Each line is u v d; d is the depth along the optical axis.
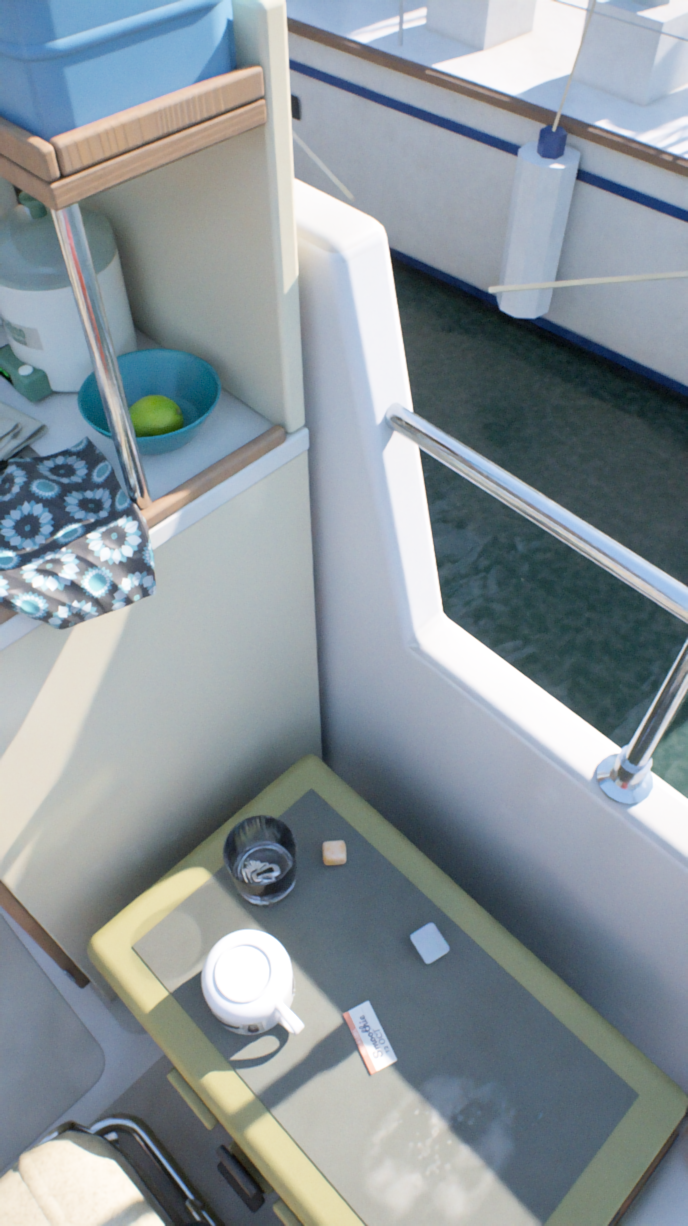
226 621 0.971
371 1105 0.925
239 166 0.672
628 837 0.915
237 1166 0.914
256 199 0.680
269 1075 0.943
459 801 1.180
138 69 0.540
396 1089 0.935
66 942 1.145
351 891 1.068
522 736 0.961
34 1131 1.272
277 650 1.097
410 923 1.044
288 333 0.768
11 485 0.789
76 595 0.736
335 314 0.767
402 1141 0.904
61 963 1.196
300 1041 0.964
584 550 0.742
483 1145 0.902
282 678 1.153
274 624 1.053
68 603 0.733
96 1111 1.291
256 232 0.705
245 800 1.299
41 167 0.523
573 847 1.017
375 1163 0.892
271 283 0.731
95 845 1.051
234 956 0.951
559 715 0.969
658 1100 0.929
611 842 0.947
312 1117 0.918
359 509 0.929
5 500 0.779
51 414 0.879
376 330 0.787
